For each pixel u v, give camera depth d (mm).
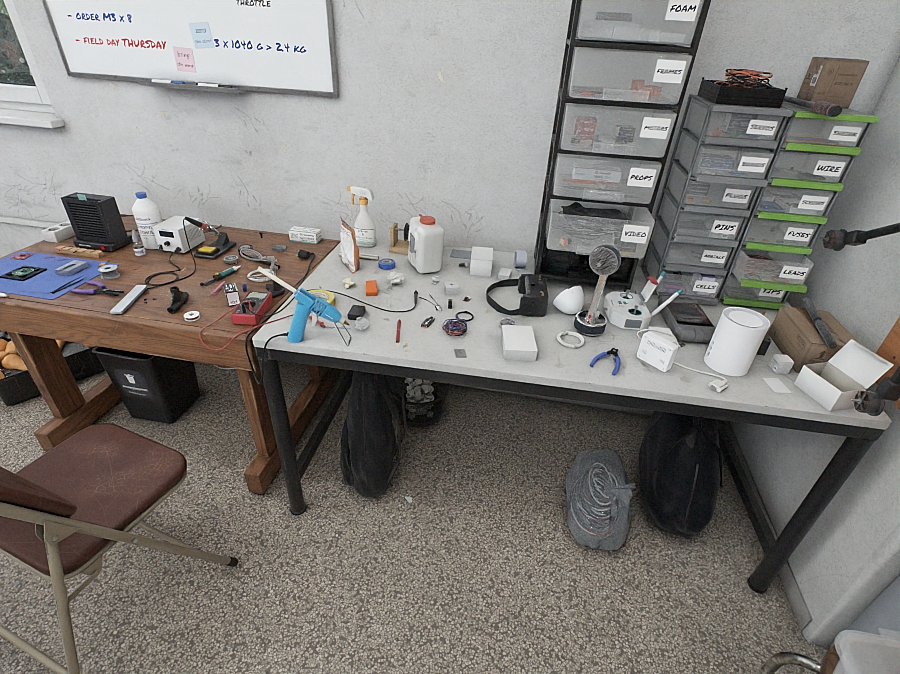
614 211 1555
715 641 1431
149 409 2028
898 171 1343
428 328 1400
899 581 1221
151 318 1431
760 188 1424
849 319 1456
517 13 1523
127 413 2108
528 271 1752
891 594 1239
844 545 1344
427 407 2044
